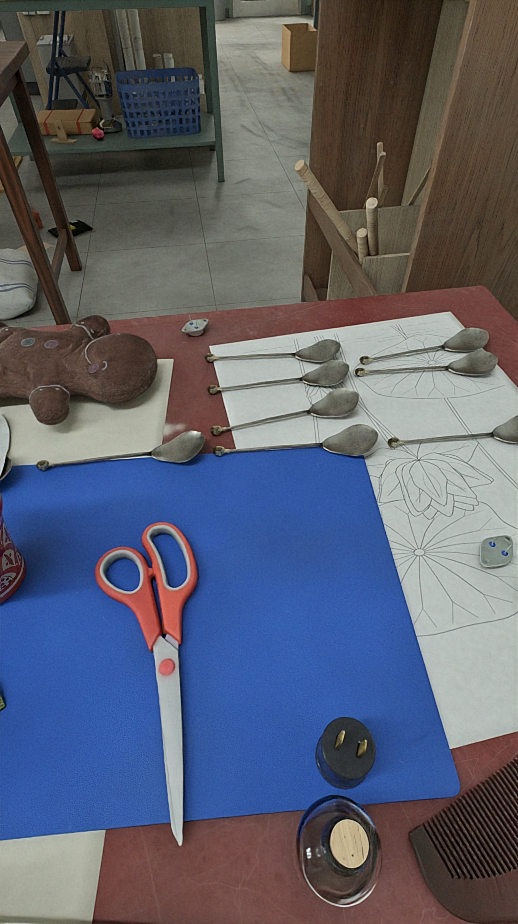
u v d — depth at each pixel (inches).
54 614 14.27
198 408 20.30
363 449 18.06
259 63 205.76
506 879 10.26
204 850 10.83
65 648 13.61
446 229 38.52
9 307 78.78
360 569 15.10
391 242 65.03
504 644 13.70
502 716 12.51
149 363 19.93
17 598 14.62
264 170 125.32
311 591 14.64
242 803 11.23
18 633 13.92
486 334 22.49
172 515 16.53
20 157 131.12
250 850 10.82
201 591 14.68
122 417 19.99
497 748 12.05
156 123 114.30
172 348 23.09
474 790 11.50
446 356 22.39
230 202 112.30
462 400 20.41
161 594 14.18
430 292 26.09
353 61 59.99
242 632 13.84
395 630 13.83
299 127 148.35
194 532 16.07
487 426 19.38
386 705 12.55
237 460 18.14
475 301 25.43
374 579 14.87
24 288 78.37
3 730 12.30
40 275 71.58
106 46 145.99
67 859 10.77
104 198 114.52
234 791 11.38
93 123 118.33
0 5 92.53
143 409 20.29
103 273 91.31
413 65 61.24
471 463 18.11
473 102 32.24
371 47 59.26
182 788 11.20
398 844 10.86
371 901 10.27
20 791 11.46
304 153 133.25
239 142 139.97
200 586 14.79
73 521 16.42
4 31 161.52
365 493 17.05
